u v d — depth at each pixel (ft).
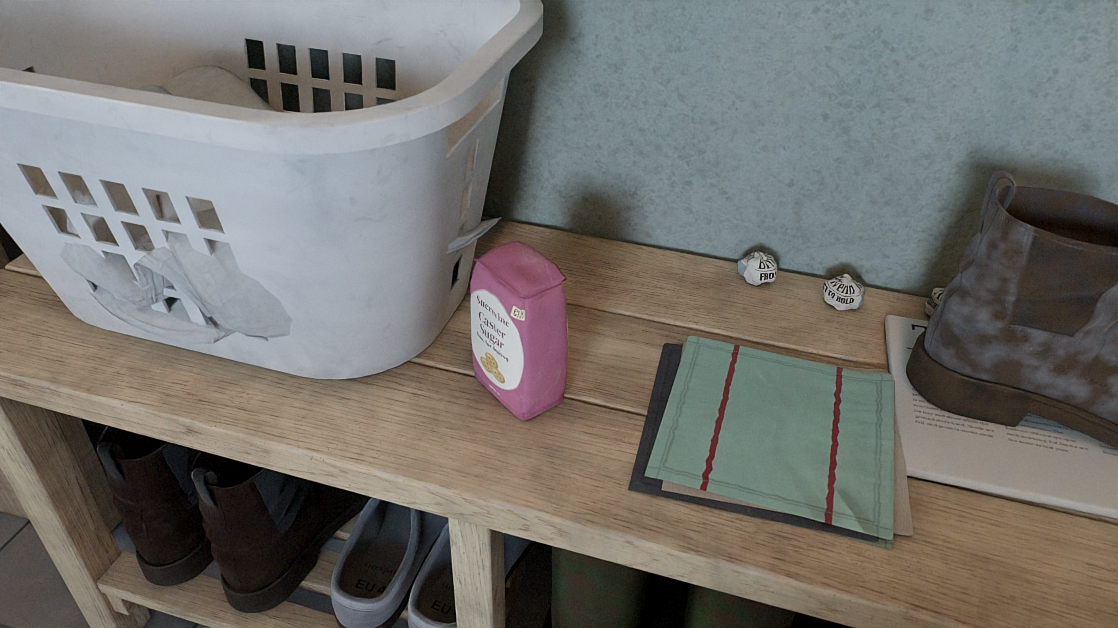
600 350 2.285
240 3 2.497
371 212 1.747
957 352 1.995
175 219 1.958
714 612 2.032
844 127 2.345
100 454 2.471
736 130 2.444
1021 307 1.859
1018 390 1.975
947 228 2.429
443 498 1.894
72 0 2.420
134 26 2.550
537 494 1.872
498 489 1.880
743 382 2.174
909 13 2.126
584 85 2.503
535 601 3.317
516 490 1.879
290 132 1.493
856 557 1.759
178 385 2.125
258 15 2.498
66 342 2.248
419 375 2.181
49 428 2.532
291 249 1.796
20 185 1.922
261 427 2.014
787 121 2.384
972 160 2.294
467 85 1.661
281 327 2.002
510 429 2.032
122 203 2.136
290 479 2.677
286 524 2.697
